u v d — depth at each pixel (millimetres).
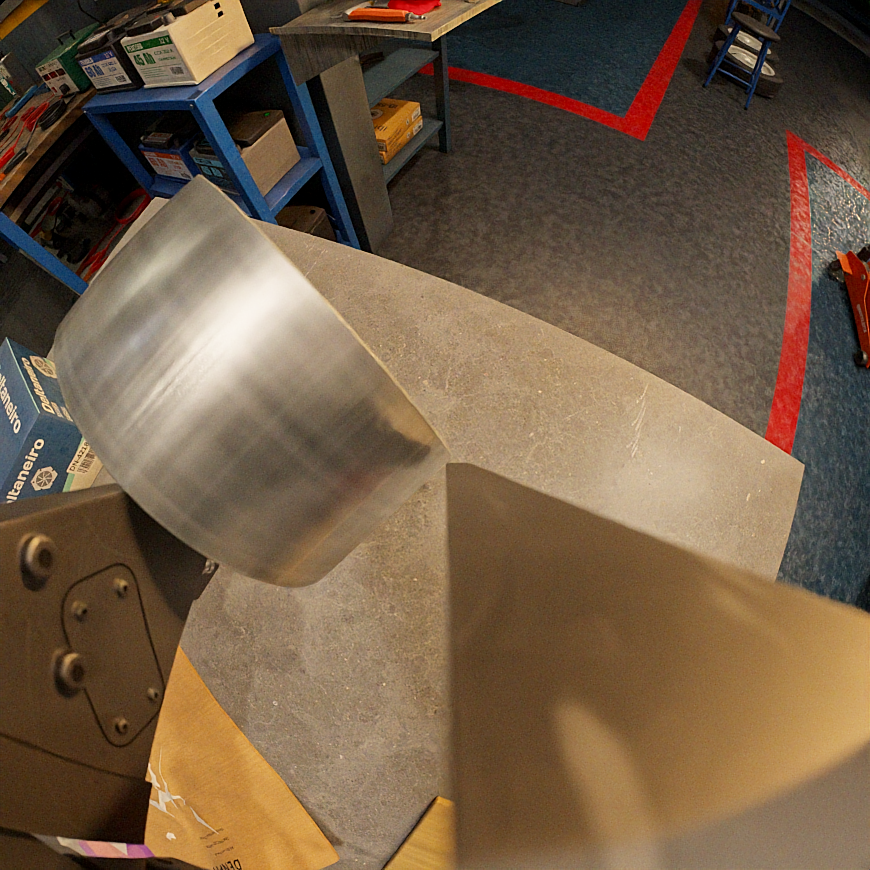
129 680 54
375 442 79
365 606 344
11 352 298
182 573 78
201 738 310
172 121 820
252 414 66
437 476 367
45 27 548
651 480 356
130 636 57
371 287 416
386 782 302
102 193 1283
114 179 1425
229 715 321
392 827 288
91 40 432
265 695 326
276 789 296
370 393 74
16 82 724
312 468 75
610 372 382
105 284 65
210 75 548
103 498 56
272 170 879
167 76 526
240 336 63
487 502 52
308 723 318
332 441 74
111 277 65
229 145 668
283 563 83
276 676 330
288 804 289
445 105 1321
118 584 56
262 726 318
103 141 1335
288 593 349
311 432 71
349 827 289
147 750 52
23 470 281
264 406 67
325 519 83
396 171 1344
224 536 71
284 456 71
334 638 338
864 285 1193
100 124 689
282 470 72
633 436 367
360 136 991
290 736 315
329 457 75
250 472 69
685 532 343
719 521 343
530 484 362
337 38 533
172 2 383
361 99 890
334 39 537
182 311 61
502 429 374
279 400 67
